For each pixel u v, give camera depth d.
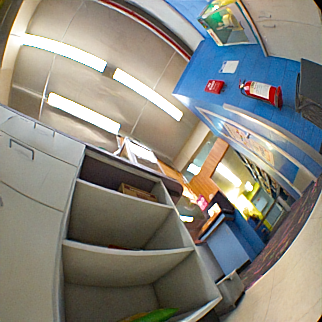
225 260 1.598
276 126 0.623
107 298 0.459
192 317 0.233
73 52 2.123
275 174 1.359
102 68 2.620
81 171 0.787
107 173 0.860
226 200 2.385
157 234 0.822
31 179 0.295
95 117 3.259
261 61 0.741
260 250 1.405
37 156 0.383
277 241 0.688
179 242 0.640
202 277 0.436
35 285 0.108
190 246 0.569
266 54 0.639
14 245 0.127
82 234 0.643
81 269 0.345
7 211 0.159
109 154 0.805
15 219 0.170
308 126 0.344
